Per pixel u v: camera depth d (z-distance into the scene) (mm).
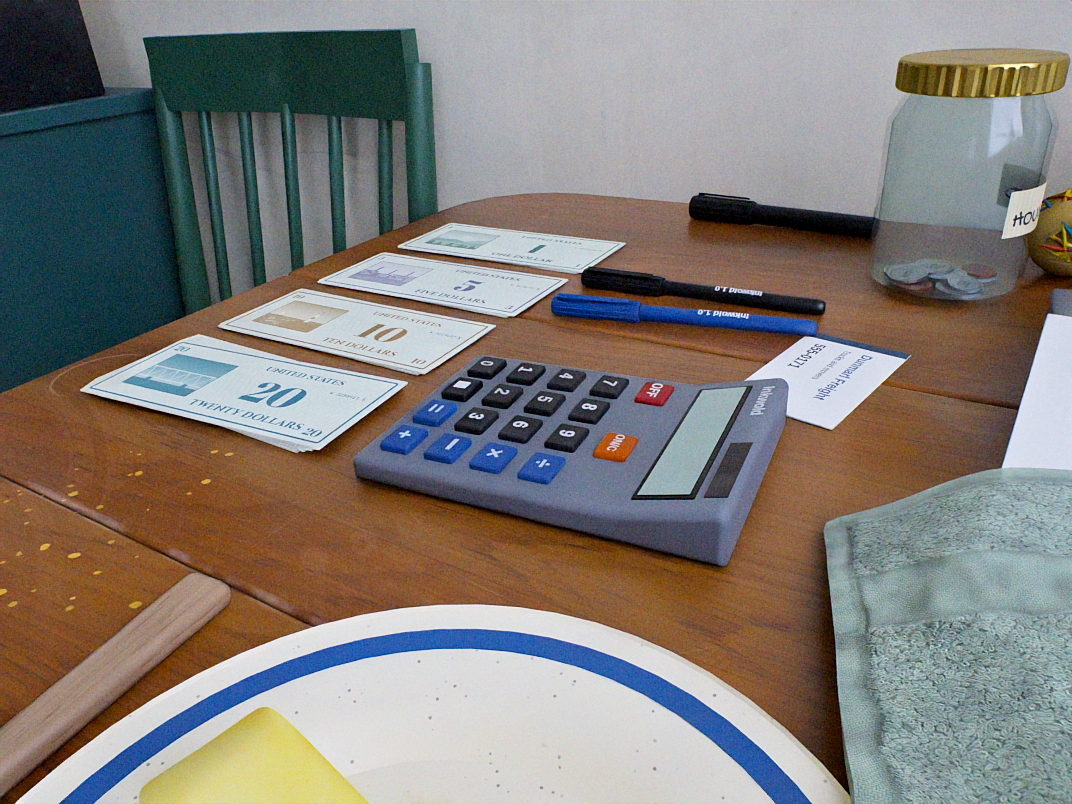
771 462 318
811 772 176
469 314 476
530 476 293
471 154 789
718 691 197
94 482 336
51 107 870
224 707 205
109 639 241
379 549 285
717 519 254
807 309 442
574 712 200
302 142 904
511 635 219
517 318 466
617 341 429
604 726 195
